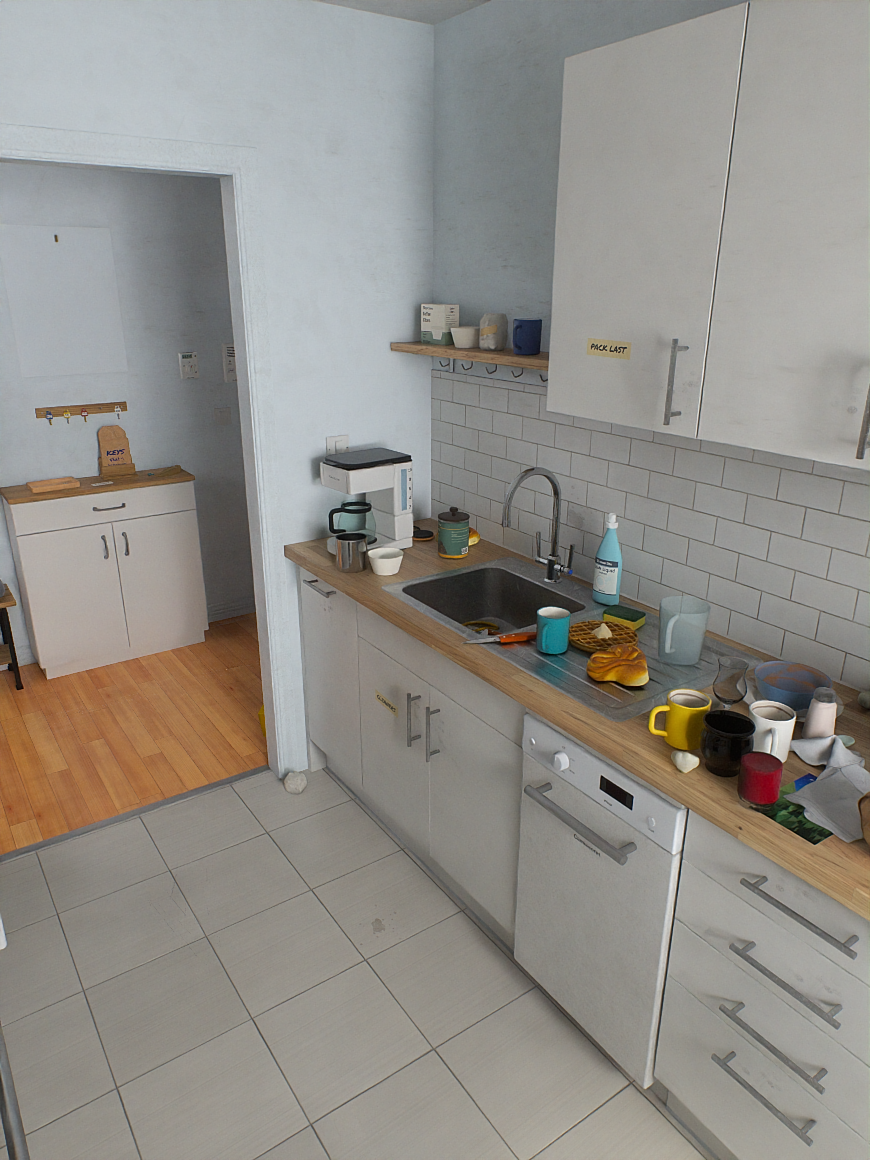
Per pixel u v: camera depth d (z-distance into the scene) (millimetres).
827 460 1416
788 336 1429
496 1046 1990
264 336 2500
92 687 3733
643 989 1703
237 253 2410
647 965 1677
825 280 1357
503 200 2431
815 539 1810
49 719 3462
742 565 1981
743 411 1532
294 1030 2032
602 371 1803
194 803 2909
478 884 2212
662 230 1601
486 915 2339
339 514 2860
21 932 2338
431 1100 1861
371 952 2266
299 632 2910
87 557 3715
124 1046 1992
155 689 3714
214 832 2757
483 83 2403
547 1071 1928
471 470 2818
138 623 3944
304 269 2528
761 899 1413
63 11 1998
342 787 2999
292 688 2943
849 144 1284
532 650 1995
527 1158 1739
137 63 2117
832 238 1334
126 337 3786
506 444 2633
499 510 2733
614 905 1727
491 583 2574
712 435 1599
